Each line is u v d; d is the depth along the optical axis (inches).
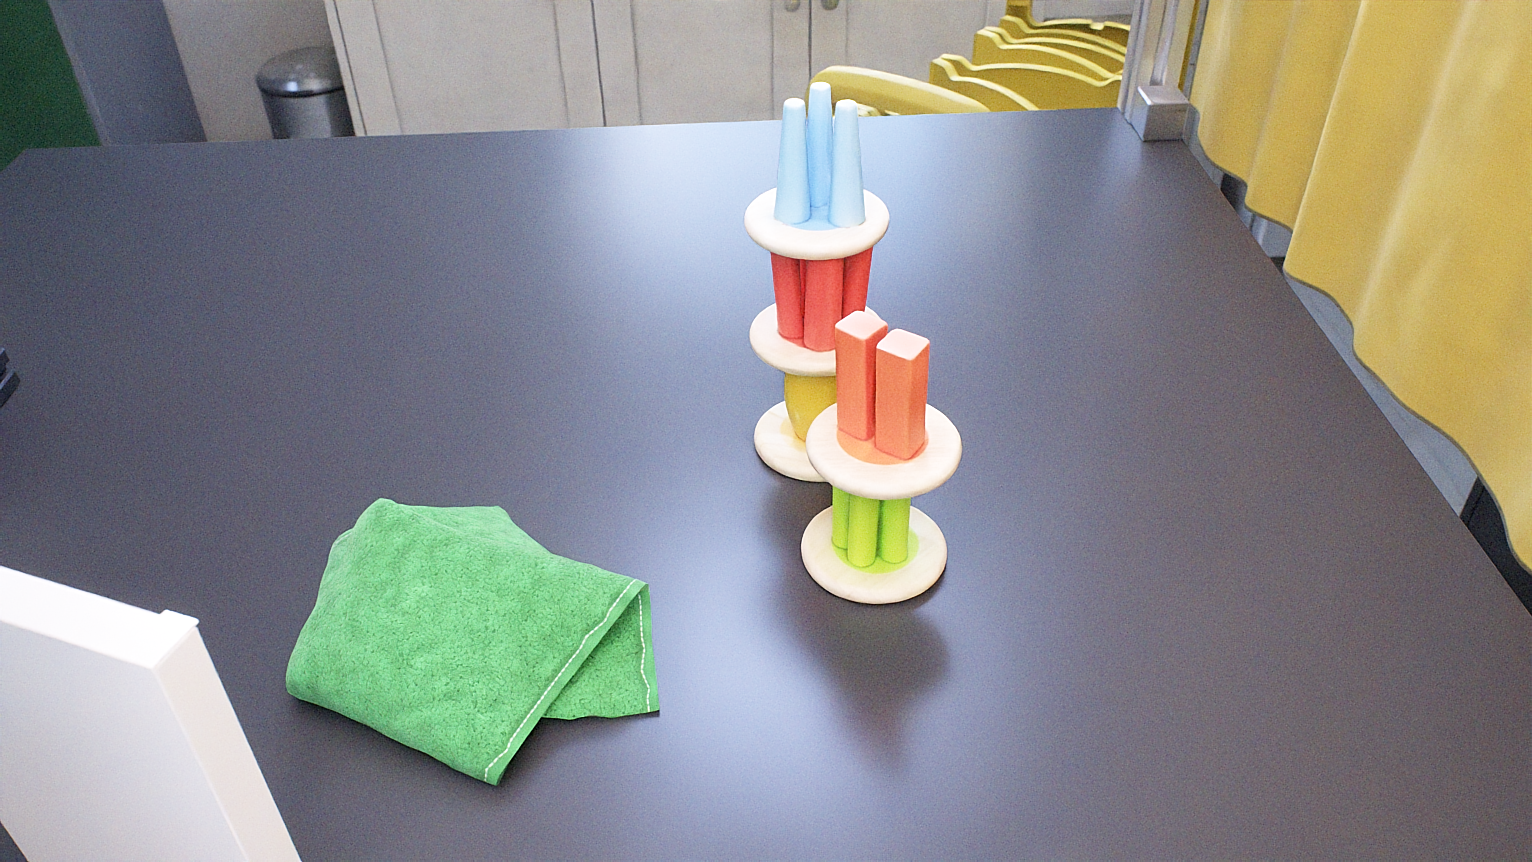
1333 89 33.69
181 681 14.50
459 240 38.40
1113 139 42.45
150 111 106.51
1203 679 23.15
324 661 22.32
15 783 17.92
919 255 36.52
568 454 29.45
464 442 29.99
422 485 28.72
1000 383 31.11
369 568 23.01
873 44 92.17
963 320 33.55
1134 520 26.79
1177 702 22.74
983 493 27.71
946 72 67.62
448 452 29.70
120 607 14.81
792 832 20.83
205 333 34.52
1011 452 28.86
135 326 34.97
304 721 23.18
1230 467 28.10
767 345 26.89
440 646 22.20
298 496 28.57
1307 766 21.50
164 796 16.13
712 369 32.12
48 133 98.73
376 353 33.36
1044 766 21.71
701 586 25.67
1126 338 32.53
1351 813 20.70
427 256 37.64
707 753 22.22
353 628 22.38
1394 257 29.39
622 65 92.48
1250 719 22.36
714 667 23.86
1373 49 30.08
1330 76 33.74
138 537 27.61
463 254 37.66
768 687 23.41
